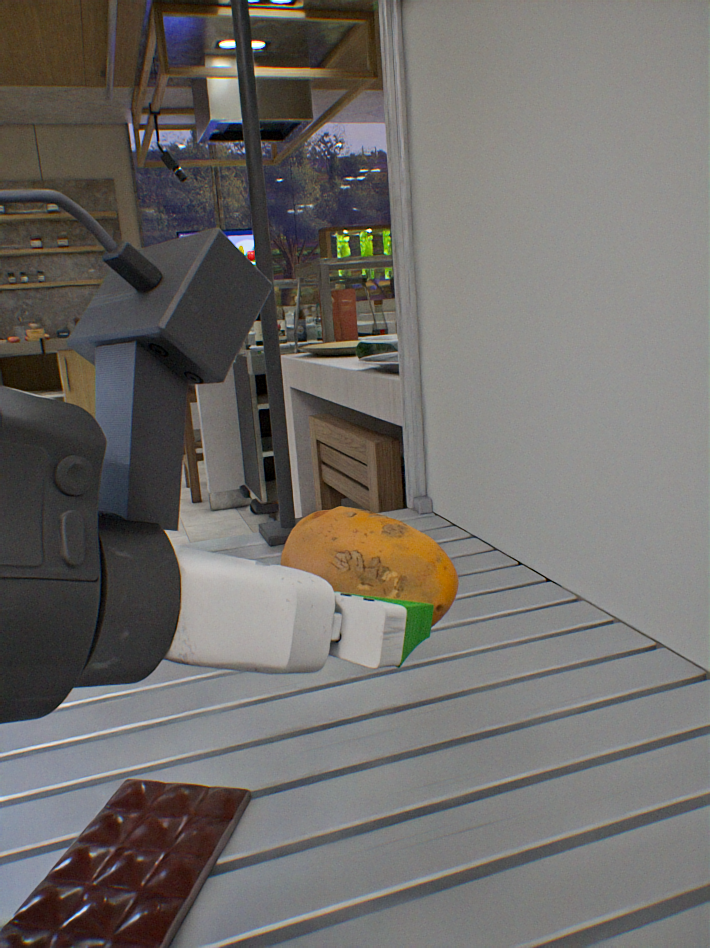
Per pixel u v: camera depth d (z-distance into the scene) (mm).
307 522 385
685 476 513
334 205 6806
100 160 6179
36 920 337
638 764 424
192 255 264
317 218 6780
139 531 265
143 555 258
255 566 272
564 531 665
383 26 846
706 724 459
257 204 800
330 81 5016
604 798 398
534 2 603
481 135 710
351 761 446
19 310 6190
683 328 497
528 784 424
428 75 797
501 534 779
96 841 386
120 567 249
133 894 348
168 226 6406
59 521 228
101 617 242
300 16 3753
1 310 6150
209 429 3996
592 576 634
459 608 651
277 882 356
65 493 231
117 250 257
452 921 327
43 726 509
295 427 2027
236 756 459
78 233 6219
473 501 831
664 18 476
